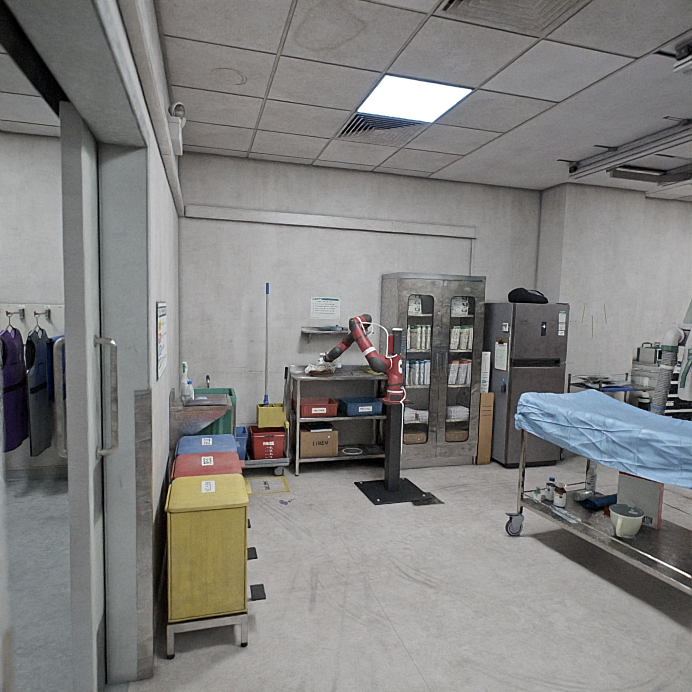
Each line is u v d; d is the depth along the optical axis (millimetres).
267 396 4571
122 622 2022
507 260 5432
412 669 2168
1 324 4118
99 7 996
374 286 5027
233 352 4693
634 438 2621
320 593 2720
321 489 4259
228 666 2155
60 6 988
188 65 2805
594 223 5231
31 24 1056
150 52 1597
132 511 1993
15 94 3274
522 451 3424
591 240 5240
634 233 5389
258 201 4629
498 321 5056
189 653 2228
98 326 1881
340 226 4824
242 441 4430
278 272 4742
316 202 4782
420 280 4662
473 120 3503
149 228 1929
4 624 521
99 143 1841
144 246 1915
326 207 4814
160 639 2315
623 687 2098
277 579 2847
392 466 4190
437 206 5140
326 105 3311
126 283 1909
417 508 3912
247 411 4782
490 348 5196
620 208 5307
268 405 4545
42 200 4136
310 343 4895
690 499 4265
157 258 2408
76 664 1758
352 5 2206
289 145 4165
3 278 4109
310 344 4896
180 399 3522
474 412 4959
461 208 5219
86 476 1710
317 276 4852
